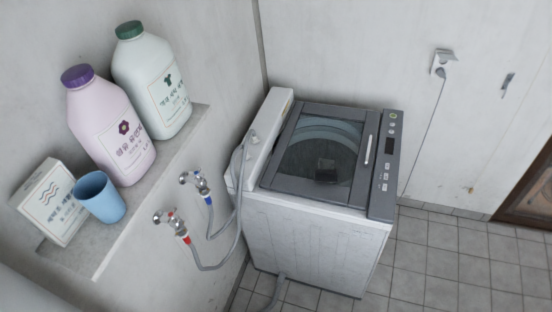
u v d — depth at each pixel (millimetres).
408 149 1812
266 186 1270
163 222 999
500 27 1165
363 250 1319
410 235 2045
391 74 1504
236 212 1371
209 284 1514
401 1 1243
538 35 1122
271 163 1350
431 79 1448
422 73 1443
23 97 539
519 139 1494
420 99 1547
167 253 1108
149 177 711
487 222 2026
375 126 1432
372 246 1269
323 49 1533
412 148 1796
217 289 1626
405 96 1565
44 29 550
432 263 1896
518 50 1198
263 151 1335
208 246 1428
